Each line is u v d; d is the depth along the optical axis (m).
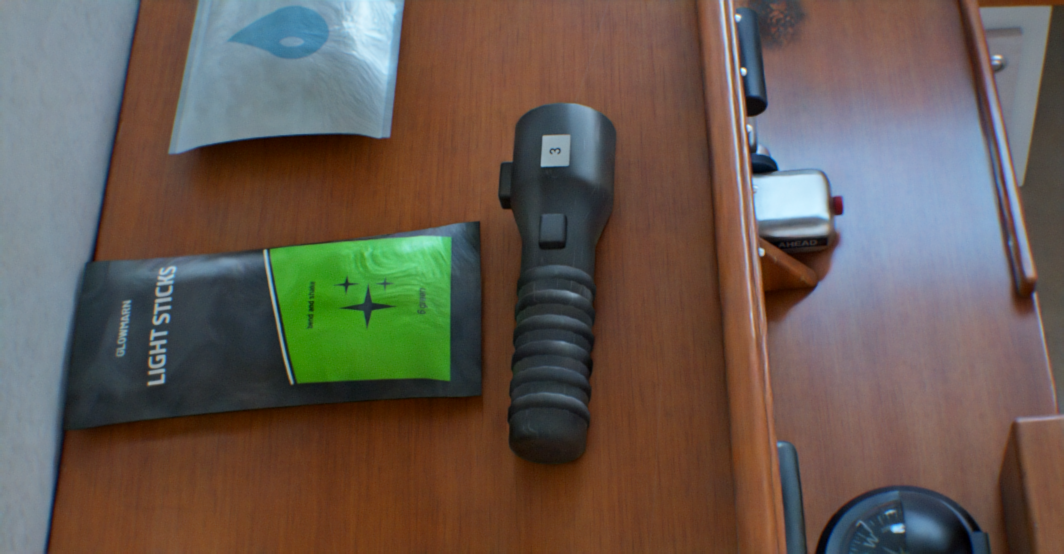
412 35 0.820
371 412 0.705
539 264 0.691
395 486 0.684
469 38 0.814
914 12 1.714
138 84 0.830
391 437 0.697
